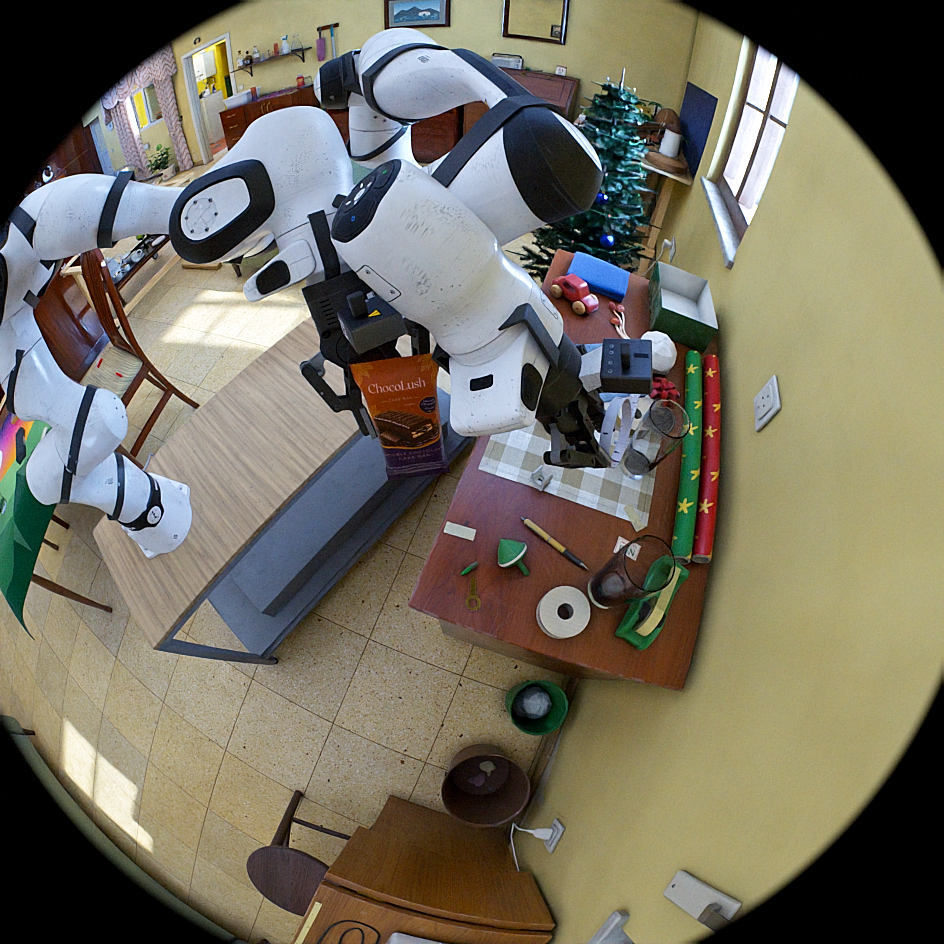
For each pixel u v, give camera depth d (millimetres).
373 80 277
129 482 565
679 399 815
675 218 1778
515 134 211
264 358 944
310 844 948
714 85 935
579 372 333
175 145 3059
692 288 939
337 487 1286
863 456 318
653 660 587
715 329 809
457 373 313
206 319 1996
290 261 297
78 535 1401
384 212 202
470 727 1196
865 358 322
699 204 1301
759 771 290
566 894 462
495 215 263
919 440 206
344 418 867
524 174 227
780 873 124
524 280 270
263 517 765
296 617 1214
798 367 516
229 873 797
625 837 460
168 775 986
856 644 242
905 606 182
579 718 1022
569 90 1947
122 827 750
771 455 567
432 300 247
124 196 250
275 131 229
